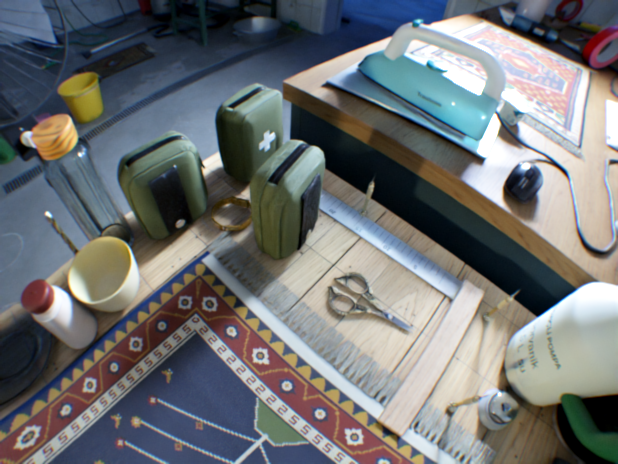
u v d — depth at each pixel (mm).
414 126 535
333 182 550
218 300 403
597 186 512
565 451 316
